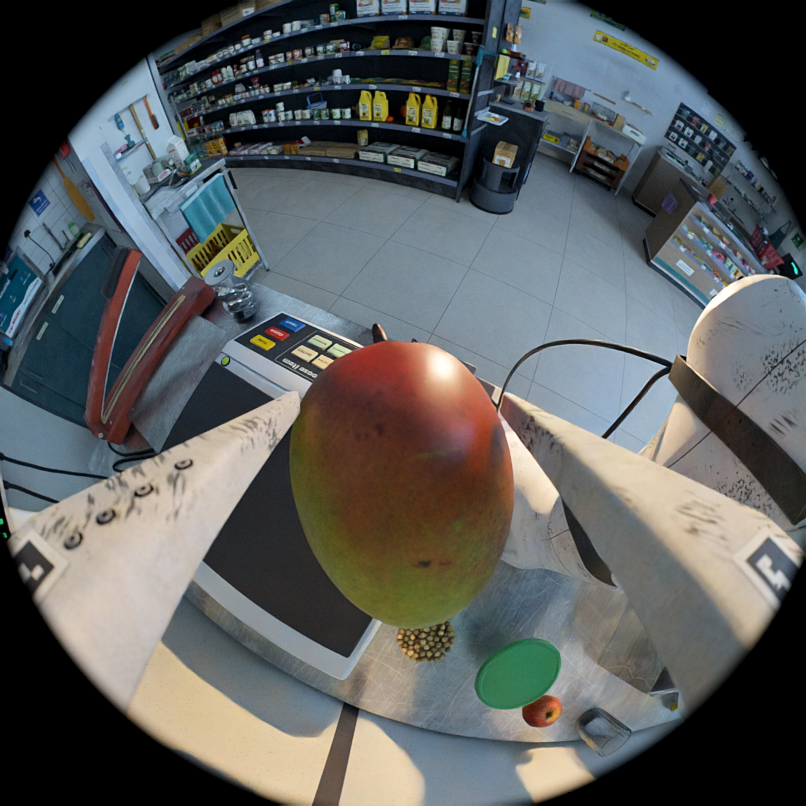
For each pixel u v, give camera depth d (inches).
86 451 15.58
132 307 45.78
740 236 42.14
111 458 13.78
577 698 9.03
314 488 3.29
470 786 4.26
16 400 8.14
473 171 76.90
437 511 3.01
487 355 58.01
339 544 3.08
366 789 3.59
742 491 2.18
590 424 53.08
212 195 36.52
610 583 5.47
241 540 9.23
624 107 59.22
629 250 78.07
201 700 5.18
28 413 9.35
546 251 72.08
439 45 34.92
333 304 61.81
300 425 3.91
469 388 4.04
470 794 3.61
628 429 52.81
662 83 34.04
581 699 8.94
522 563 10.84
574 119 73.44
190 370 15.37
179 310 16.39
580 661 10.31
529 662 8.77
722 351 2.98
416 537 2.95
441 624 11.18
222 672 7.90
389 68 51.52
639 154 76.20
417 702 9.74
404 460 3.12
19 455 6.13
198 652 8.19
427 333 59.46
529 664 8.72
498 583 12.66
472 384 4.22
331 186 82.18
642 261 76.56
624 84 47.99
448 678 10.45
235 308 16.88
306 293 62.94
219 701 5.81
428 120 58.17
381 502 3.01
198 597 11.27
